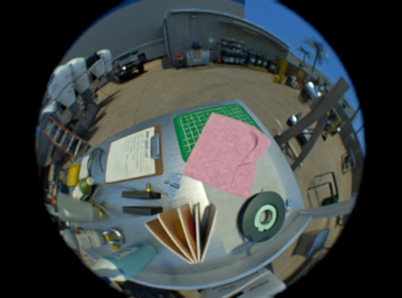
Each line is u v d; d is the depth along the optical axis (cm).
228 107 43.4
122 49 436.1
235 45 310.7
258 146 29.7
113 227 16.4
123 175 27.2
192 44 242.6
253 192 24.2
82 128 160.4
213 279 6.9
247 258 12.1
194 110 43.0
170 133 36.4
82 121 152.6
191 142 33.6
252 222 16.9
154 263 11.6
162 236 12.2
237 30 213.8
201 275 9.3
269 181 25.3
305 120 39.1
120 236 14.3
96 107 231.5
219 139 33.6
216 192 25.2
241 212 21.2
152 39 520.2
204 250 10.1
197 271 11.1
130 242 14.9
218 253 15.2
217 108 43.0
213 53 355.4
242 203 22.9
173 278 7.6
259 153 29.9
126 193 18.2
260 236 14.2
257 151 29.6
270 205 18.9
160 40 574.9
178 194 25.2
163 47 680.6
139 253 9.5
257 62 373.3
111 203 21.5
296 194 21.0
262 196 20.1
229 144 32.5
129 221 19.3
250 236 14.8
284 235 12.7
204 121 38.6
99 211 16.8
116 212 20.1
